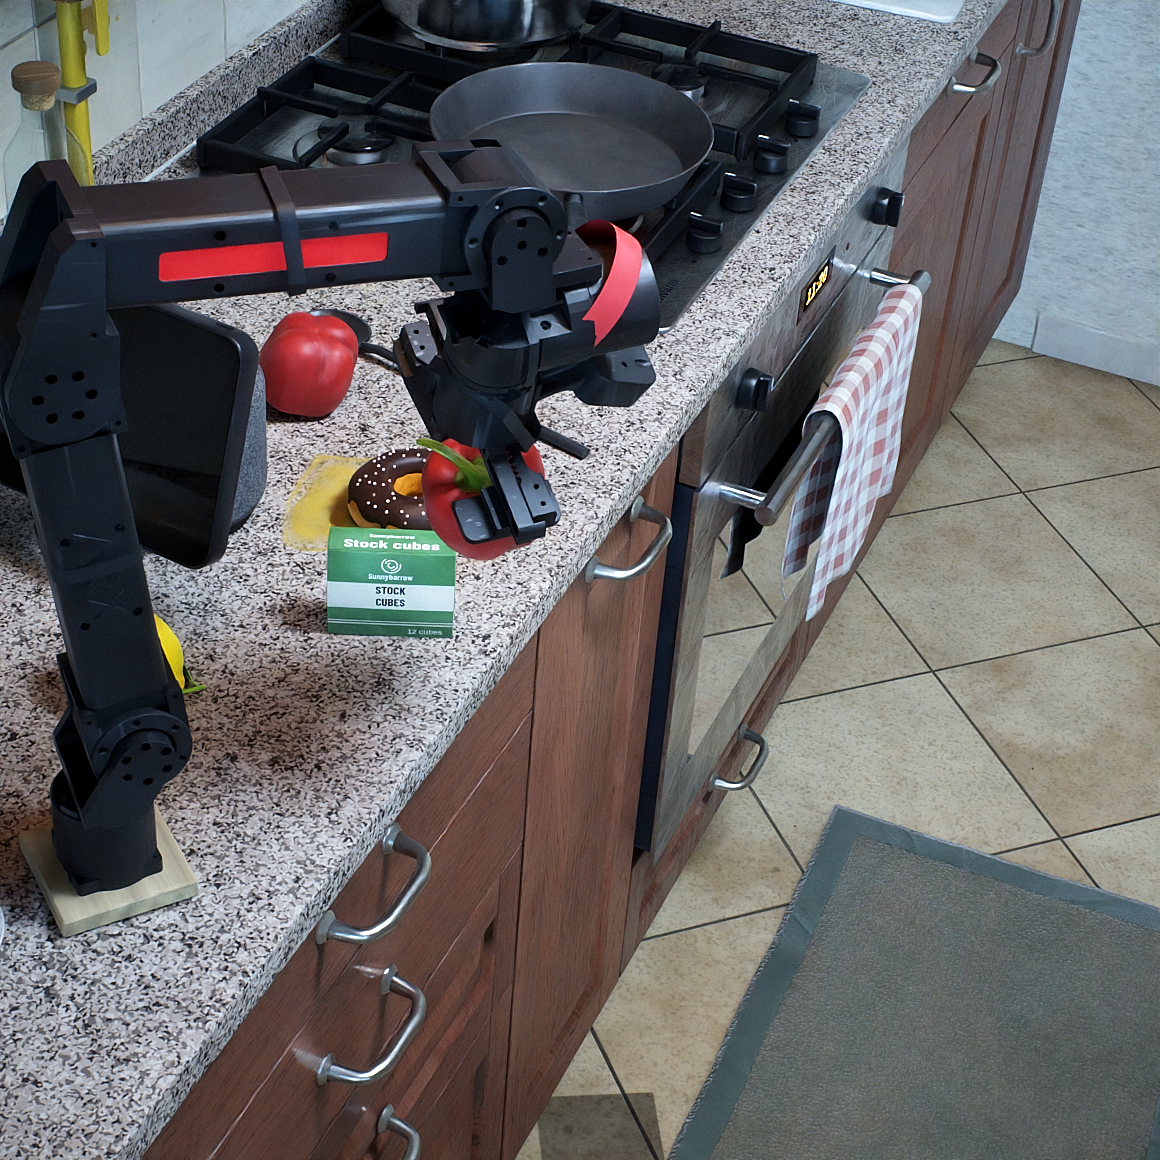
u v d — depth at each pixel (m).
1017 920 2.660
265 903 1.385
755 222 2.106
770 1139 2.381
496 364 1.251
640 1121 2.394
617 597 1.955
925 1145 2.388
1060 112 3.465
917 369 2.999
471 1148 2.081
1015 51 2.961
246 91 2.234
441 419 1.324
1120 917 2.674
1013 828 2.791
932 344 3.049
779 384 2.180
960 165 2.860
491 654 1.589
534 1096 2.217
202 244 1.133
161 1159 1.371
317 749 1.499
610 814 2.188
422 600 1.577
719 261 2.042
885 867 2.716
